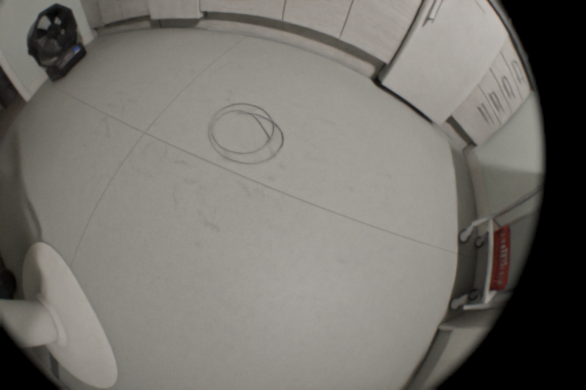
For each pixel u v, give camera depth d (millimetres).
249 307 265
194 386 125
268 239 341
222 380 149
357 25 500
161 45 765
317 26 600
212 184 395
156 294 258
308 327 236
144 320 217
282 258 321
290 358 191
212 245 328
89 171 381
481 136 350
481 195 325
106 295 226
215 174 408
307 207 380
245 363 185
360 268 303
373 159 459
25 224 227
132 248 302
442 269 247
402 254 308
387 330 190
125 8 736
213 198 379
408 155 482
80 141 430
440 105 481
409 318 190
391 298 245
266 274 303
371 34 497
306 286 289
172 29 909
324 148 465
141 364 136
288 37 764
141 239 316
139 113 496
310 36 707
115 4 695
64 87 622
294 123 502
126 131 458
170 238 326
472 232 212
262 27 765
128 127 466
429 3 182
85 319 156
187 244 324
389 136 518
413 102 591
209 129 468
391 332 182
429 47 334
